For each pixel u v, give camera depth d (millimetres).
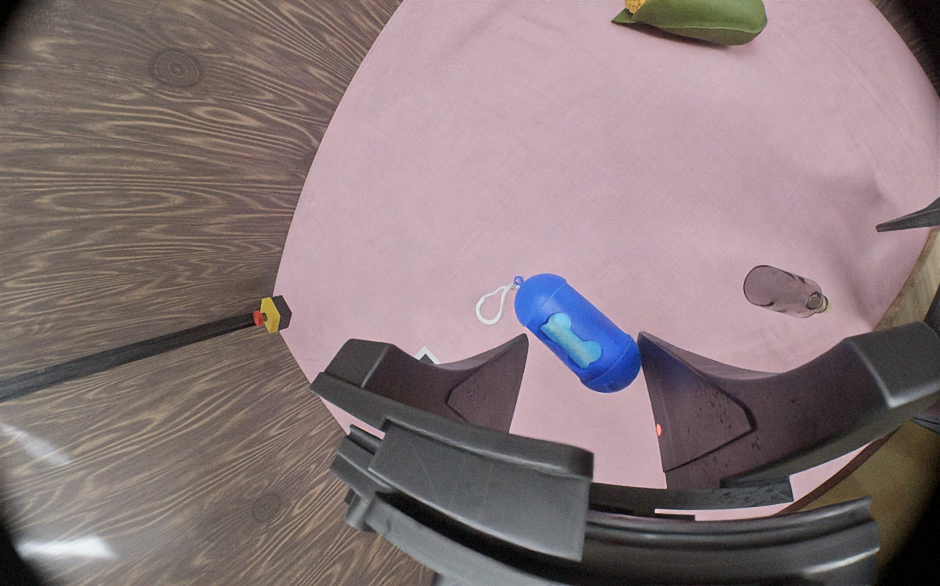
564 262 215
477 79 217
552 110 193
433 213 271
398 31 246
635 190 175
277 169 322
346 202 337
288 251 450
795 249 108
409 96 258
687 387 51
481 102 221
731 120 119
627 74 154
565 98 185
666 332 180
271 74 207
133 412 191
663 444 64
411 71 250
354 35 239
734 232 138
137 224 176
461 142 240
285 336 536
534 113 201
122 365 213
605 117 173
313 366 486
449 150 248
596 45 158
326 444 432
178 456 213
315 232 389
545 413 249
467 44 212
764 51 79
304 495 322
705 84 122
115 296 182
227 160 244
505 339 257
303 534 264
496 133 221
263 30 157
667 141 153
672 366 62
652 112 153
